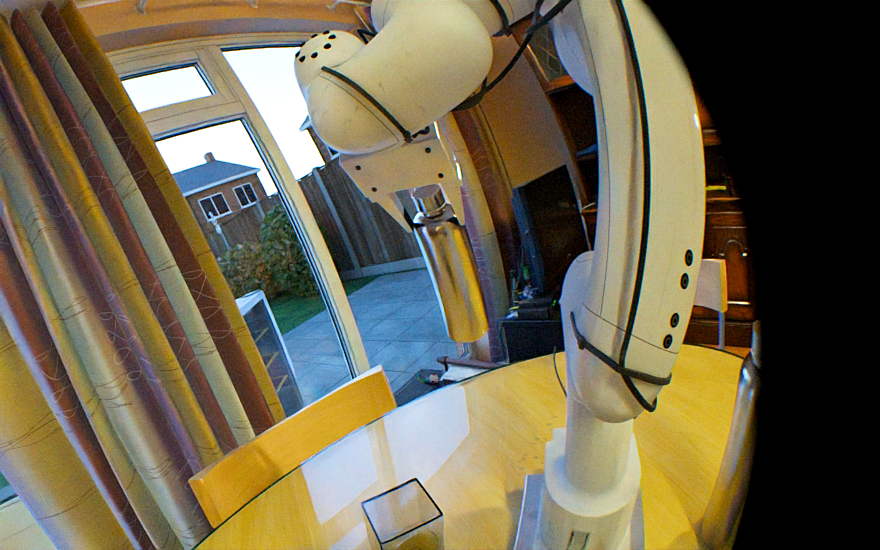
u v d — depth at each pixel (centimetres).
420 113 18.8
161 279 98.2
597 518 14.7
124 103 91.4
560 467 22.0
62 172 89.9
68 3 83.1
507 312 125.0
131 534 100.7
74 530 101.5
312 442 82.8
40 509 100.8
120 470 97.5
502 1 9.3
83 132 86.3
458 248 36.0
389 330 302.7
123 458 101.4
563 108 94.5
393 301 368.2
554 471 22.5
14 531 121.6
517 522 28.7
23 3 90.9
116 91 90.9
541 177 95.3
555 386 41.0
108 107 88.3
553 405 38.4
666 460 13.3
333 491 56.0
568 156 110.6
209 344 96.1
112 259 91.5
